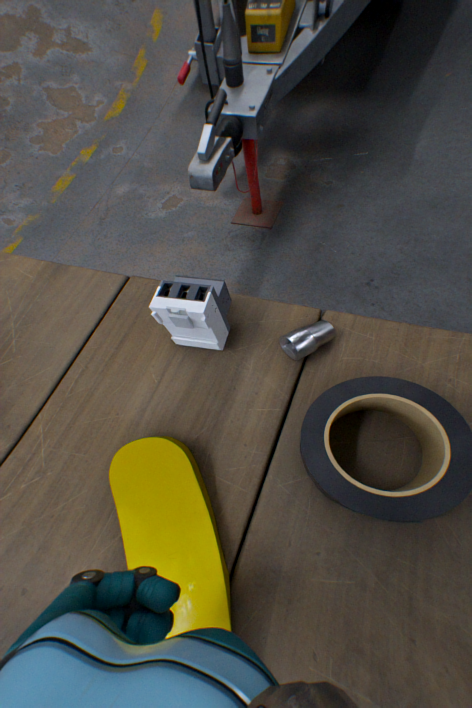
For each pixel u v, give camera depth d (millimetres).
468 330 1190
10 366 371
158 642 115
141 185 1718
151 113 1963
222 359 349
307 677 242
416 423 283
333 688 96
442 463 243
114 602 164
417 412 267
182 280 322
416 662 241
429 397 263
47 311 400
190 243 1511
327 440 256
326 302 1301
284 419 326
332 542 268
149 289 400
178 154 1798
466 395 308
